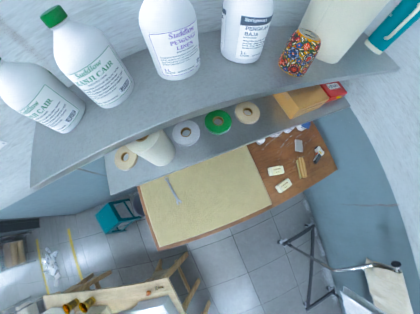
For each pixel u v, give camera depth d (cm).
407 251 53.6
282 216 173.2
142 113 24.8
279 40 31.9
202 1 24.0
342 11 17.3
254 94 26.2
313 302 135.4
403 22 20.6
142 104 25.4
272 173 99.1
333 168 103.8
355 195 97.4
